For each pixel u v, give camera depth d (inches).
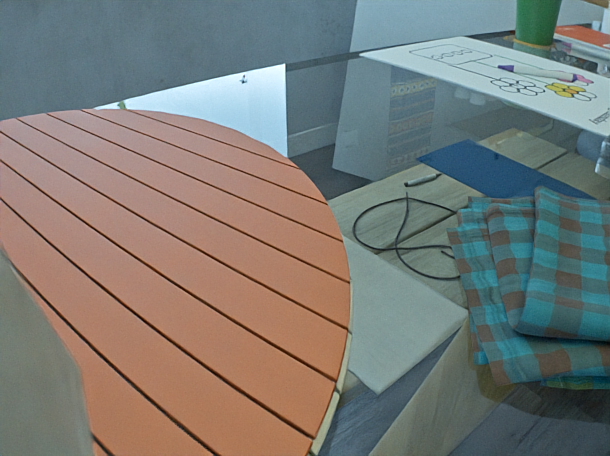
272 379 5.61
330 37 74.26
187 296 6.85
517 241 8.48
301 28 70.26
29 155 11.07
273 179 9.84
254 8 64.08
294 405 5.29
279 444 4.84
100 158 10.79
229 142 11.42
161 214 8.72
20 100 50.23
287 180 9.80
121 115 13.19
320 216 8.67
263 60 68.85
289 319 6.49
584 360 5.73
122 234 8.16
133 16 54.46
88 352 5.85
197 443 4.82
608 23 31.13
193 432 4.94
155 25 56.74
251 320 6.46
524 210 9.45
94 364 5.68
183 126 12.34
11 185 9.74
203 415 5.14
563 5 45.92
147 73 59.01
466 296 7.70
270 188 9.53
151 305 6.67
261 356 5.92
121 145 11.40
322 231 8.28
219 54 64.13
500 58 21.76
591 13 45.04
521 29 25.49
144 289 6.96
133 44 56.11
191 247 7.87
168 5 56.55
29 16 46.73
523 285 7.46
